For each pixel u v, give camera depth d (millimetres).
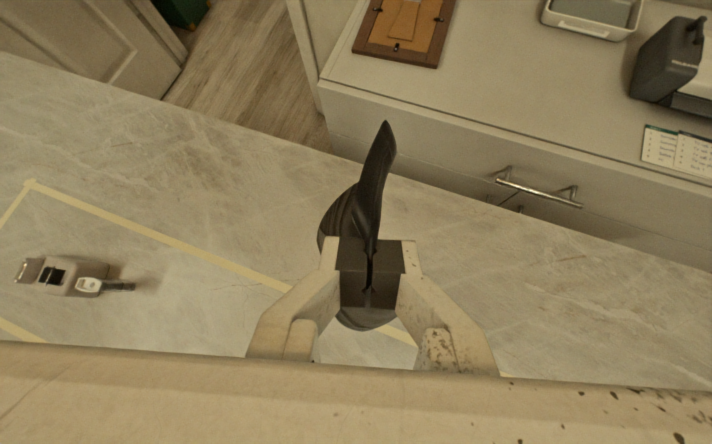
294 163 506
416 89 526
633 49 519
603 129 475
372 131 629
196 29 1669
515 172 566
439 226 453
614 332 391
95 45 1164
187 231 481
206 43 1629
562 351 389
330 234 159
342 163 499
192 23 1635
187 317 438
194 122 549
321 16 902
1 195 530
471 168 614
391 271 76
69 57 1102
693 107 439
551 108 494
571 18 516
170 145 537
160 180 515
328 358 407
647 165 451
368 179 86
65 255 484
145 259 472
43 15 993
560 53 528
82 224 500
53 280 422
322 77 551
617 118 480
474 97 512
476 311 411
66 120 573
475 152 555
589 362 382
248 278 450
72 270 420
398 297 81
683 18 444
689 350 378
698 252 582
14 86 612
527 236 438
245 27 1646
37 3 969
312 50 1046
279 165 507
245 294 443
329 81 554
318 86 551
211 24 1673
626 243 659
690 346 380
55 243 492
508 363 389
